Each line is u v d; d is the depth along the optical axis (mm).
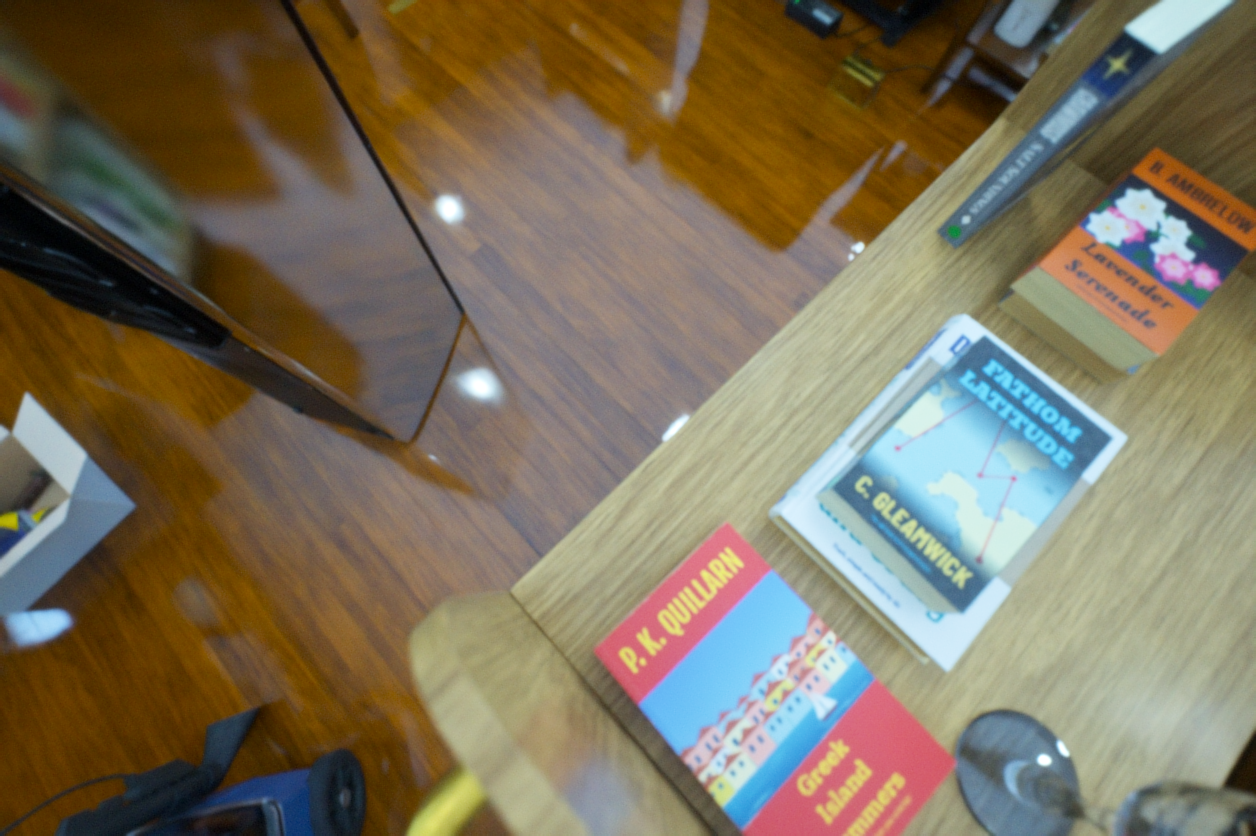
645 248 1416
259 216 652
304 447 1252
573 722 270
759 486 416
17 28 396
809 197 1464
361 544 1183
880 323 459
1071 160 511
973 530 344
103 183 480
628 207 1457
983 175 506
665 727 337
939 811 349
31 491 1192
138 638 1125
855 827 320
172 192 542
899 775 328
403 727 1072
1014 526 344
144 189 515
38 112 422
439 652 209
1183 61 412
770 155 1509
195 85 534
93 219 481
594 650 351
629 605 389
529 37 1655
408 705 1084
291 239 712
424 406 1253
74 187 460
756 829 320
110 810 754
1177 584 392
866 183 1477
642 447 1248
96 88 454
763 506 411
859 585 365
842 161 1501
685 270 1395
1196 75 412
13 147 414
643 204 1460
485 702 194
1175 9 311
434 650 212
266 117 625
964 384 375
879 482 354
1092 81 333
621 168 1498
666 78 1600
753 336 1335
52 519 1025
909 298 466
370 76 1608
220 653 1116
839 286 470
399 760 1054
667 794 320
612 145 1523
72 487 1064
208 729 1002
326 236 776
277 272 705
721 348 1325
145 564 1172
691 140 1527
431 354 1214
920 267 476
